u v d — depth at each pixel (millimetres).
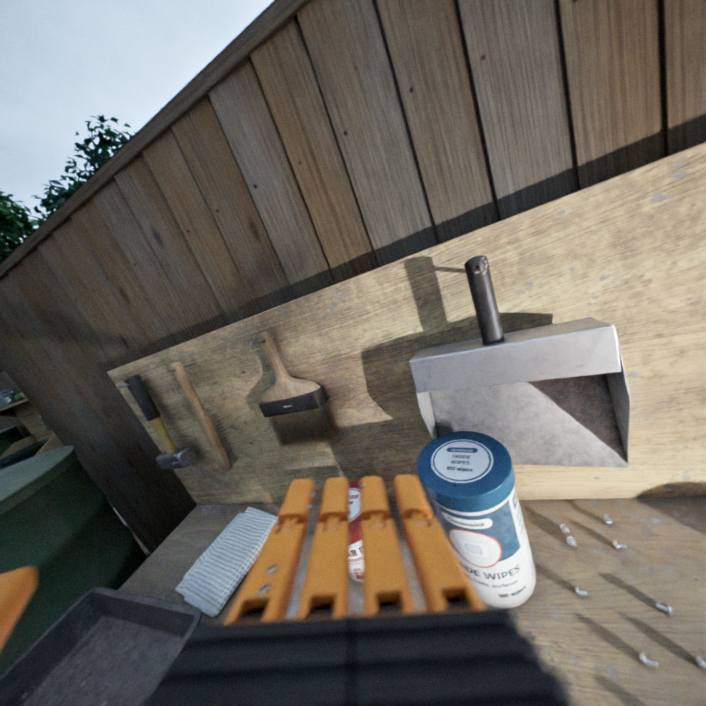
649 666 276
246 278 582
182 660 50
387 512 122
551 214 326
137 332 753
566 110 352
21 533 604
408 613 60
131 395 722
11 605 81
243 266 573
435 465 364
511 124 370
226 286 607
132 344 775
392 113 405
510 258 356
